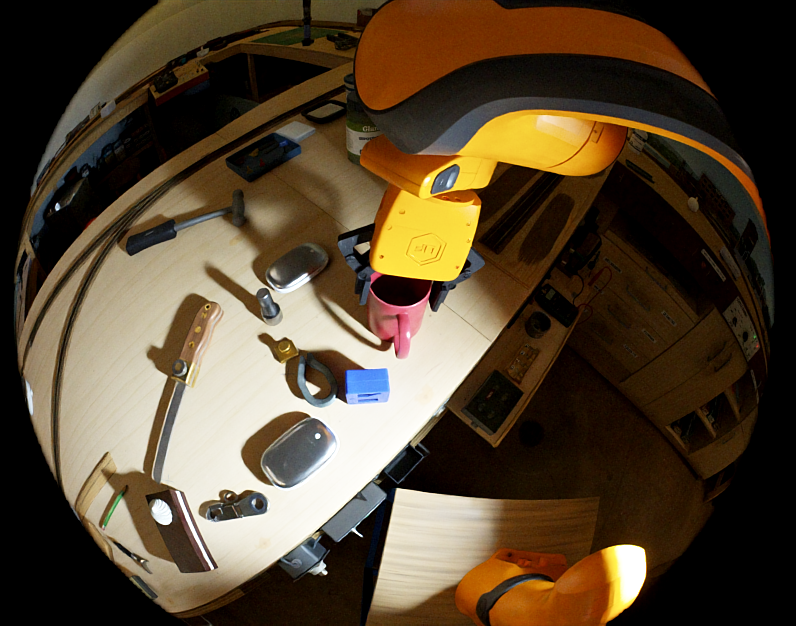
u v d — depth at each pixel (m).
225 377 0.420
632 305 1.152
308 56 1.304
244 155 0.694
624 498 1.191
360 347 0.462
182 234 0.555
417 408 0.421
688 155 0.915
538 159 0.159
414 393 0.432
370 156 0.231
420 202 0.289
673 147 0.972
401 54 0.103
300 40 1.406
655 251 1.031
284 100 0.879
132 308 0.460
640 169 0.866
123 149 1.548
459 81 0.094
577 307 0.832
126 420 0.357
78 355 0.391
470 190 0.310
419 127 0.123
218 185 0.636
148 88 1.236
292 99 0.882
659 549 0.903
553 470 1.310
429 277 0.355
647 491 1.190
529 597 0.238
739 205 0.724
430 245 0.324
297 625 0.819
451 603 0.376
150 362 0.415
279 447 0.357
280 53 1.407
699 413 1.039
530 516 0.469
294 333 0.465
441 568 0.418
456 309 0.506
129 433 0.348
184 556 0.239
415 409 0.420
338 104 0.821
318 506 0.343
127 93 1.293
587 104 0.068
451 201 0.280
